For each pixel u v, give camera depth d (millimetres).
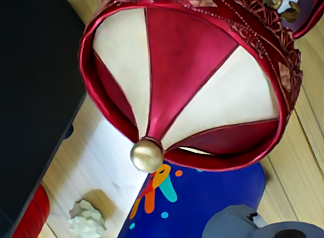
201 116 392
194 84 386
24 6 534
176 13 382
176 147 408
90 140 684
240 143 421
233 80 387
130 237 570
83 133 681
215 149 427
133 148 383
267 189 642
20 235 722
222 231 221
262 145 422
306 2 456
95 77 436
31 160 515
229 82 388
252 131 411
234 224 221
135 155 382
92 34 415
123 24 397
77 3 583
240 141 419
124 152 678
